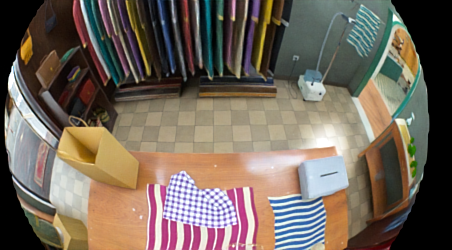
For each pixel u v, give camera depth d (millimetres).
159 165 685
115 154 493
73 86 1039
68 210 1130
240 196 615
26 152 1416
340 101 2075
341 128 1804
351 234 1003
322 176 555
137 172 659
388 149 1203
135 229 517
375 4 692
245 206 592
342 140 1703
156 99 2051
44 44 579
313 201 578
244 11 1005
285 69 2090
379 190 1084
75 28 994
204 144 1715
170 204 593
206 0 955
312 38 1603
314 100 1992
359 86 1905
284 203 588
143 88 2089
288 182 639
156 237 508
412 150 516
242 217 567
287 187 627
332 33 1460
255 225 545
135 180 629
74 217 1104
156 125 1838
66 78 1072
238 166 687
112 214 539
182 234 525
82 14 829
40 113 781
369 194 1234
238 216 570
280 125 1835
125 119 1887
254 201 603
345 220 492
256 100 2032
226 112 1931
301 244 473
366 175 1392
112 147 477
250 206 591
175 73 2162
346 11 1101
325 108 1986
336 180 542
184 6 938
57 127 993
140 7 899
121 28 1119
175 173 668
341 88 2247
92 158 622
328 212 537
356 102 2084
